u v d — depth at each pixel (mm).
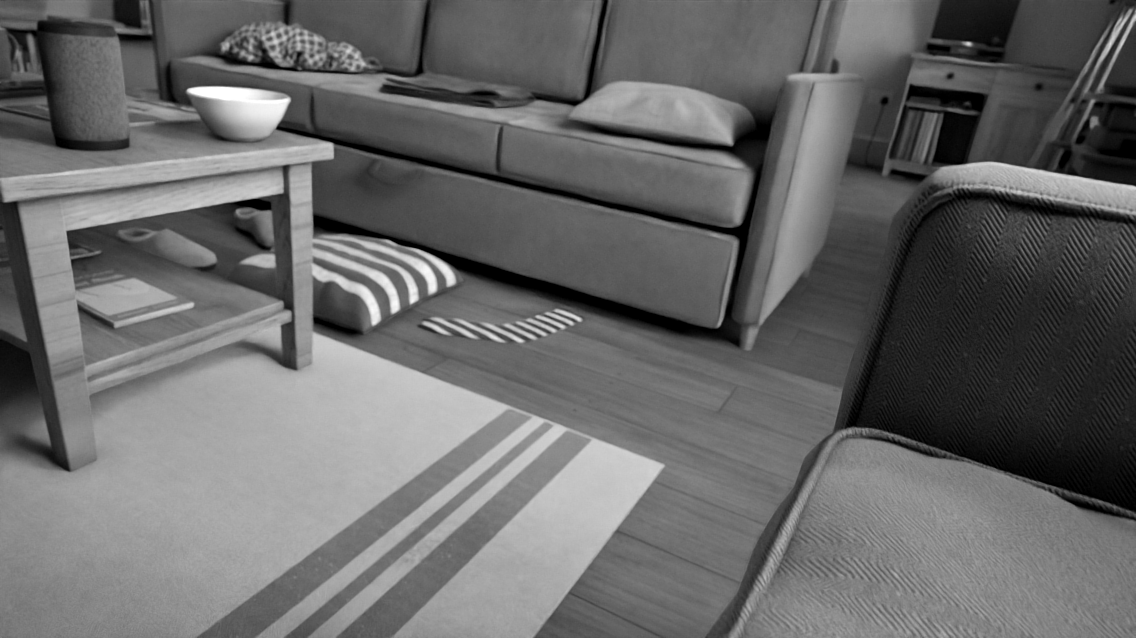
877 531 362
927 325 492
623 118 1582
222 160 1025
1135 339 431
